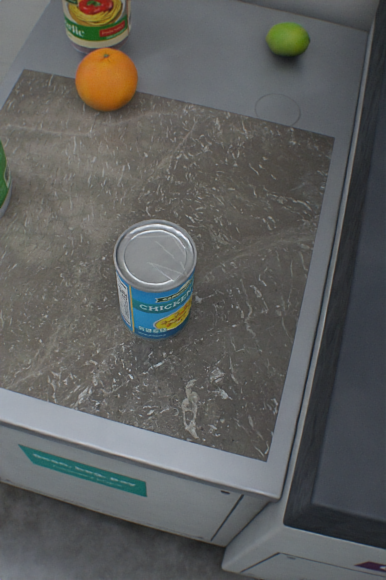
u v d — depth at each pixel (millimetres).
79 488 965
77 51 854
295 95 844
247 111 827
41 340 676
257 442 638
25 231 734
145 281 589
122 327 687
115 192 762
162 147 794
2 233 732
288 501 568
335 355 532
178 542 1236
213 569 1215
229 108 828
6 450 847
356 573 753
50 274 711
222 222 749
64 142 792
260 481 622
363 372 510
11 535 1226
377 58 736
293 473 587
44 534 1230
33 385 654
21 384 654
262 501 693
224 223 749
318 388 578
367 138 667
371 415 494
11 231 733
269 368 673
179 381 663
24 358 667
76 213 747
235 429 643
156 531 1244
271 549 728
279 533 610
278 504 627
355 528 502
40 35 879
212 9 915
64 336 679
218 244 736
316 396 577
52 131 800
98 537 1233
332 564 726
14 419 639
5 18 1098
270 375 669
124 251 601
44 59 857
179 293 604
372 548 568
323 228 753
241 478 622
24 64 852
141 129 806
